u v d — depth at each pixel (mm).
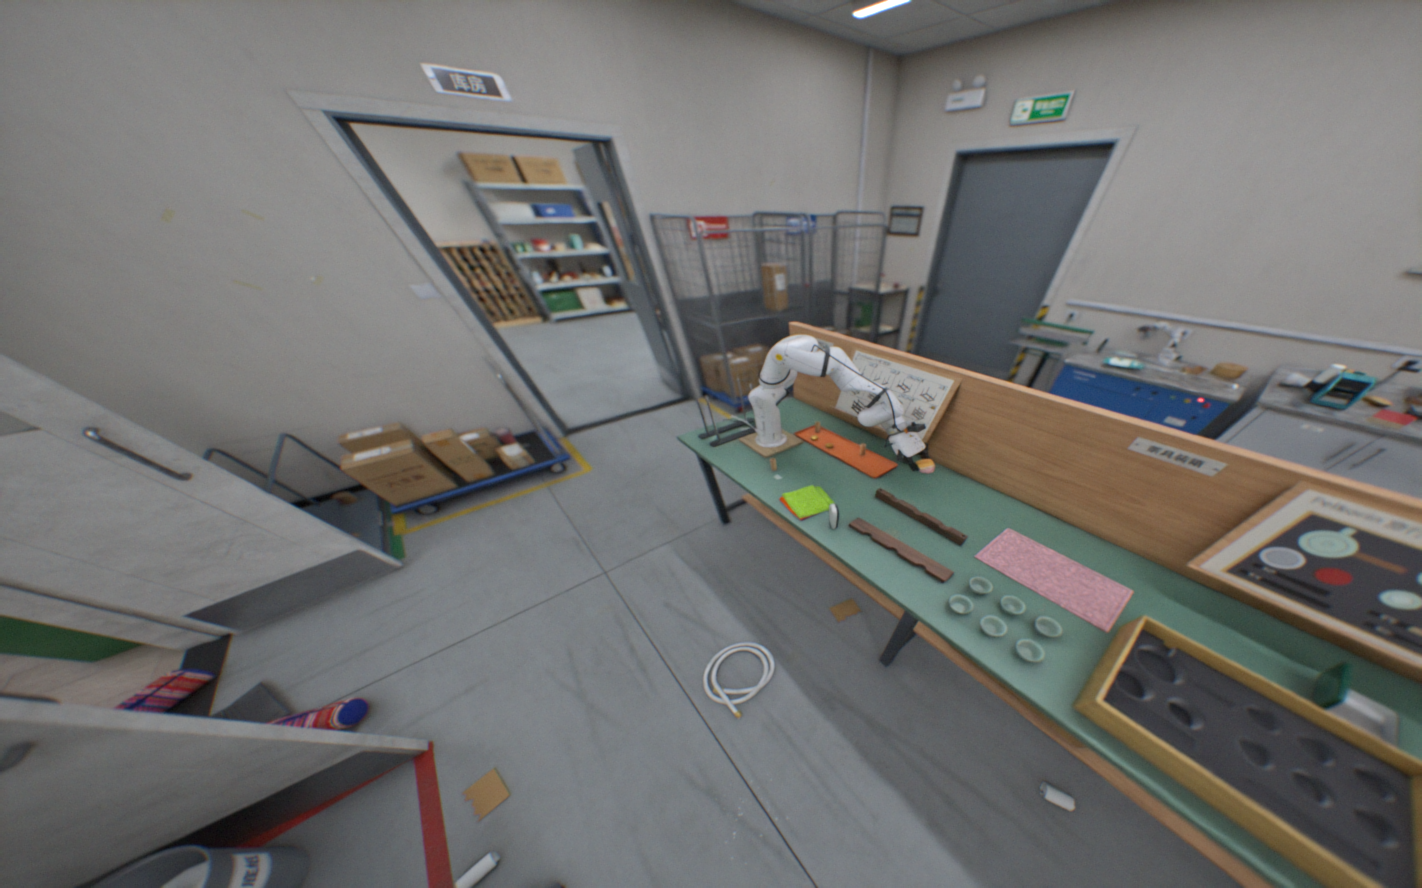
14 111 1159
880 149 3069
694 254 2661
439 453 2000
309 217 1597
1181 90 1961
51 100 1180
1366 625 732
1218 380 2238
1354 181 1767
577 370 3971
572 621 1619
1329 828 576
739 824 1098
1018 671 805
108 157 1281
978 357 3699
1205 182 2074
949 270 3420
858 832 1086
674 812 1118
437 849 1050
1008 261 3045
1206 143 1999
